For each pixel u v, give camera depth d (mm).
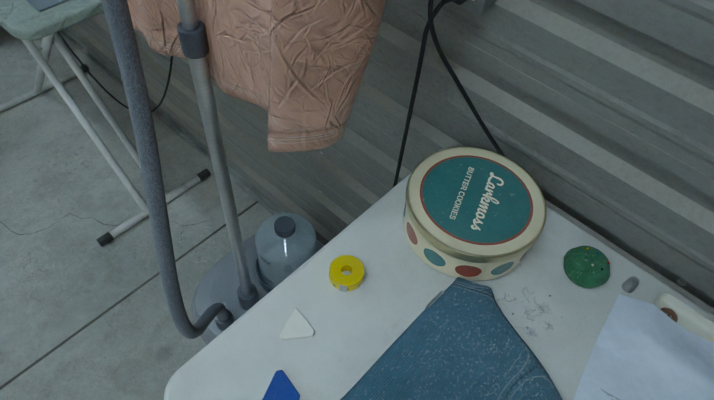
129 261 1583
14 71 2054
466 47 815
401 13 867
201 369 662
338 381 663
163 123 1935
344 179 1317
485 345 683
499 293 752
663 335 709
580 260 751
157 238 803
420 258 779
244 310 1311
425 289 749
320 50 527
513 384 656
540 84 761
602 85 698
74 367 1385
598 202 809
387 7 882
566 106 752
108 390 1355
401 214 826
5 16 874
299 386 656
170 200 1713
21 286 1514
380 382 635
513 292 754
